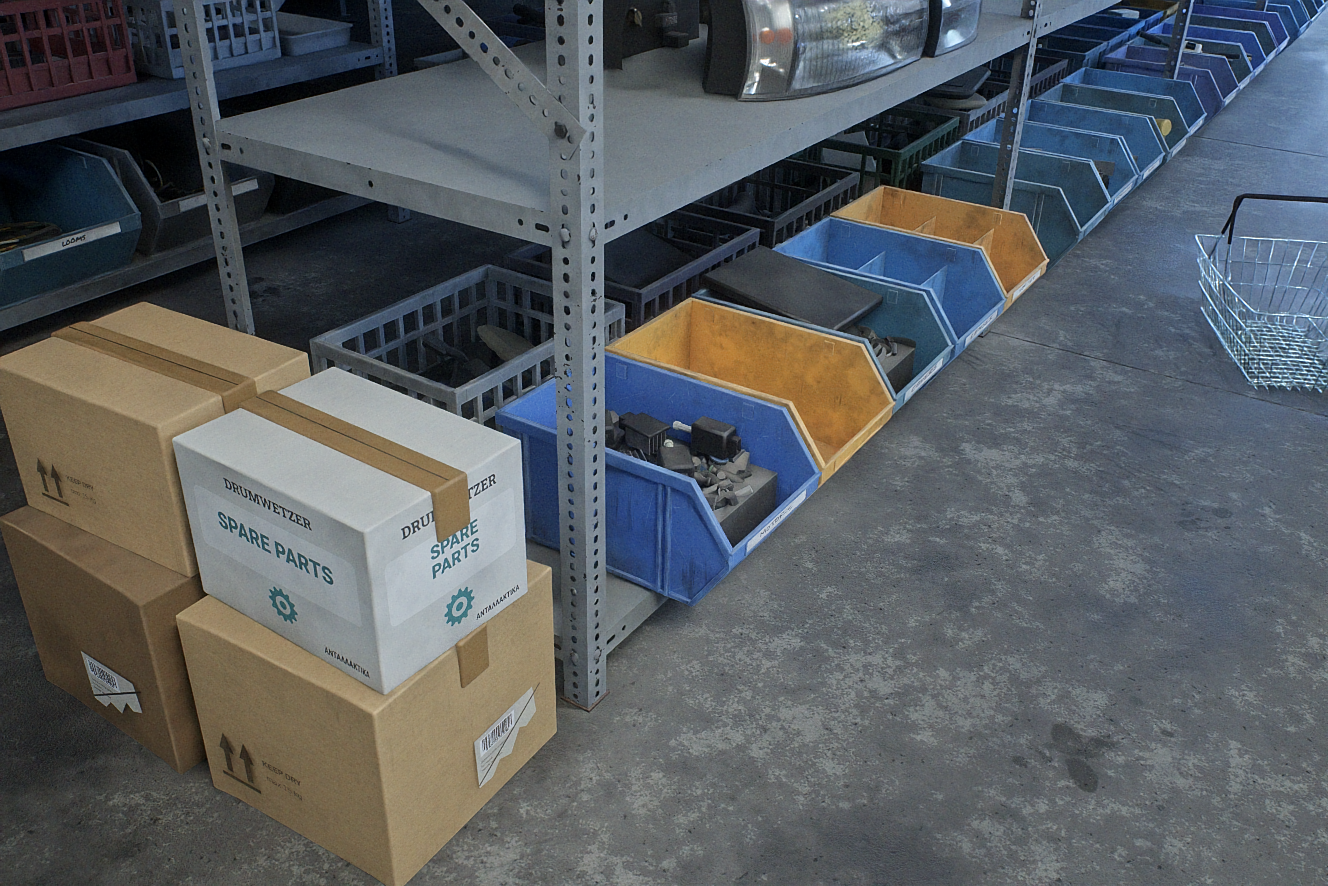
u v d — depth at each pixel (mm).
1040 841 1397
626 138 1526
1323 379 2484
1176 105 3370
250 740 1343
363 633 1183
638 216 1339
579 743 1520
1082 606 1795
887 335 2141
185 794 1431
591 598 1494
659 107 1669
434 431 1278
